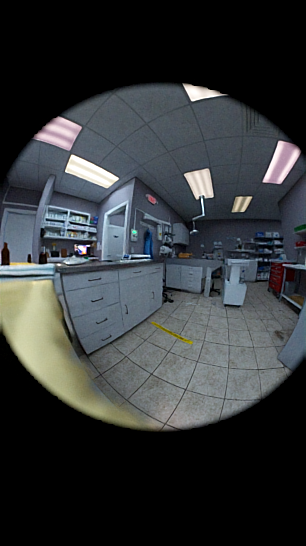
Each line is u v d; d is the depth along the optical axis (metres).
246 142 0.496
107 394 0.200
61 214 1.699
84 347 0.480
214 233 4.061
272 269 1.659
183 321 1.265
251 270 2.824
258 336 0.616
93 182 1.609
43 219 1.144
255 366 0.288
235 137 0.504
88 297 0.616
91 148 0.745
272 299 1.296
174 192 2.327
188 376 0.421
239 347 0.590
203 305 1.714
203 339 0.856
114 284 0.845
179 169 1.469
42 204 0.909
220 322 1.118
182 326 1.149
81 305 0.556
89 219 2.252
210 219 4.094
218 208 2.928
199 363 0.540
